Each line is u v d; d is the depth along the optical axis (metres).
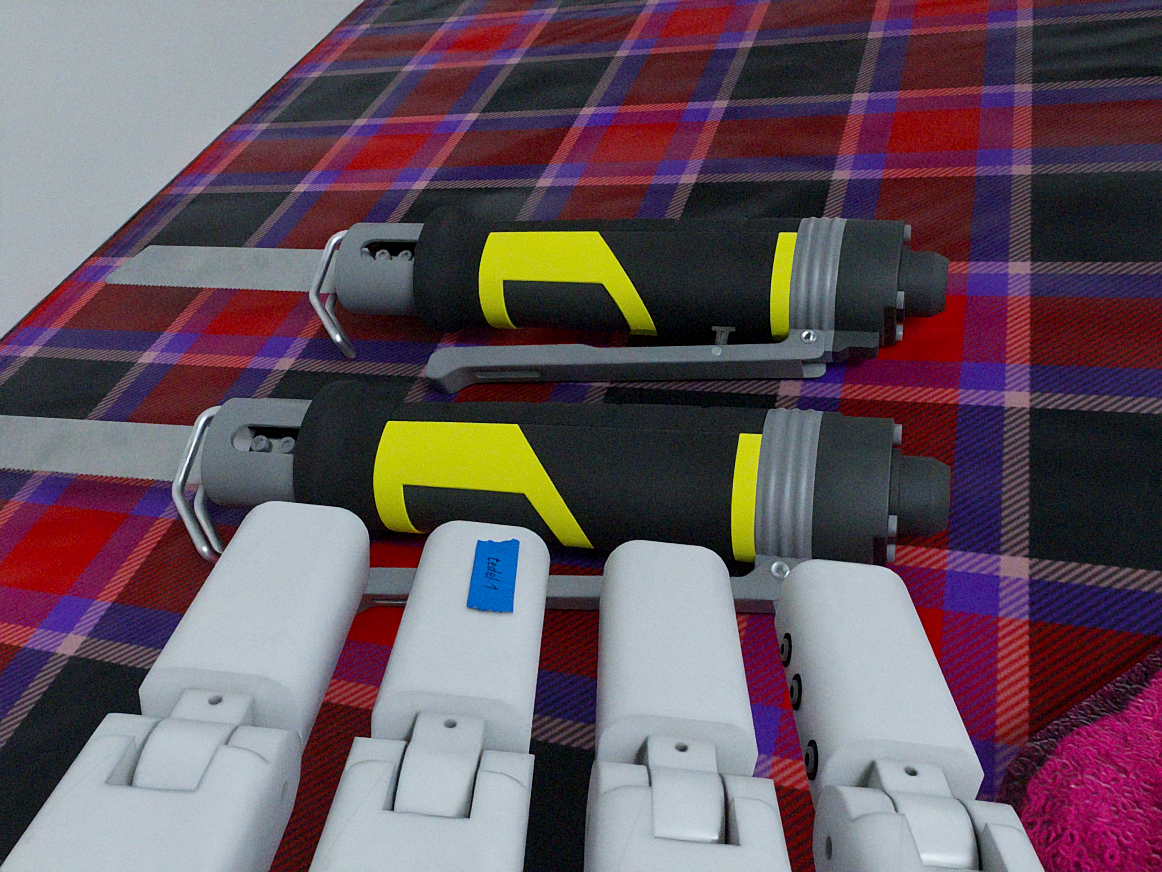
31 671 0.212
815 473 0.177
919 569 0.186
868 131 0.304
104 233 0.351
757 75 0.346
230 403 0.221
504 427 0.197
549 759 0.173
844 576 0.108
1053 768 0.143
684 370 0.232
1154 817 0.136
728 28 0.380
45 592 0.229
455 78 0.397
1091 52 0.312
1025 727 0.160
